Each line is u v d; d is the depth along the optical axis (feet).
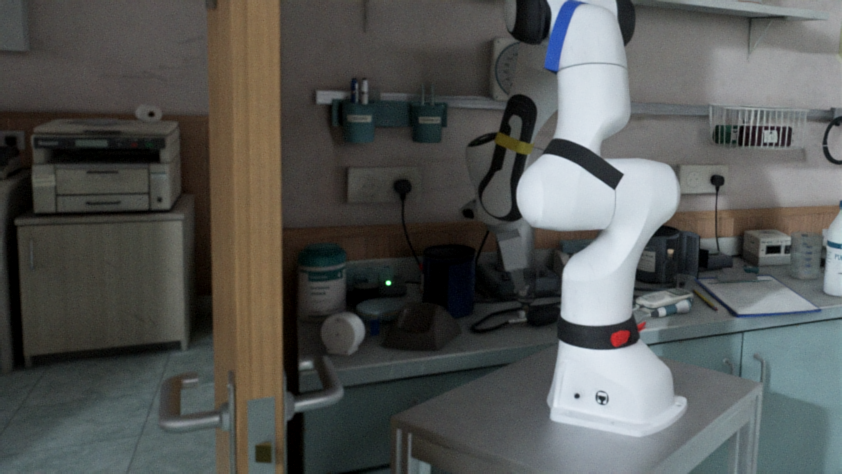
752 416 4.386
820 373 6.496
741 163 7.759
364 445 4.688
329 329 4.670
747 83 7.664
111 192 10.709
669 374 4.027
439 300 5.221
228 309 3.167
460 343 5.002
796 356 6.335
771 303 6.271
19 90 11.277
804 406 6.456
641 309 5.898
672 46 7.187
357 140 5.580
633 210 3.891
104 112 11.812
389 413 4.737
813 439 6.560
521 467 3.417
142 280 10.943
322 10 5.691
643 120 7.141
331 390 2.990
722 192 7.573
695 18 7.269
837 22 8.128
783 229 8.109
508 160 4.691
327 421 4.561
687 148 7.419
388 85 5.990
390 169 5.986
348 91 5.854
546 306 5.440
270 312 2.651
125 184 10.776
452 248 5.725
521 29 4.095
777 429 6.340
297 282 5.772
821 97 8.158
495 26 6.342
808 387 6.449
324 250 5.165
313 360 3.281
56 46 11.419
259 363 2.653
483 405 3.936
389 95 5.898
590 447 3.596
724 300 6.256
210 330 12.185
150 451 8.645
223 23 3.029
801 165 8.149
